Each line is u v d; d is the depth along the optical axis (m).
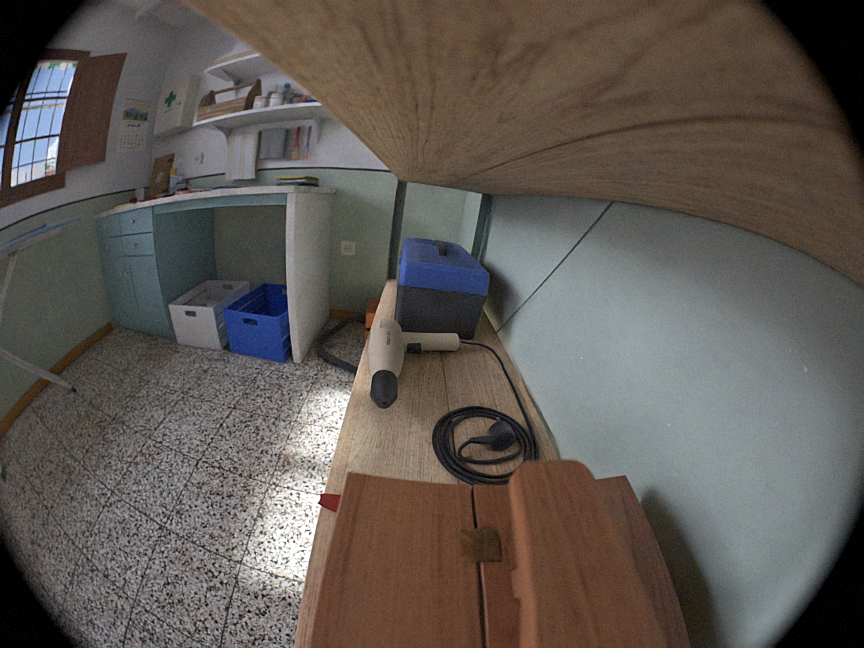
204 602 0.297
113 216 0.839
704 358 0.172
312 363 1.373
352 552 0.124
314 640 0.068
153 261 1.015
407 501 0.164
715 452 0.135
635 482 0.227
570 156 0.175
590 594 0.064
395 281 1.057
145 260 1.004
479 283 0.628
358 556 0.123
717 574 0.067
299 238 1.121
